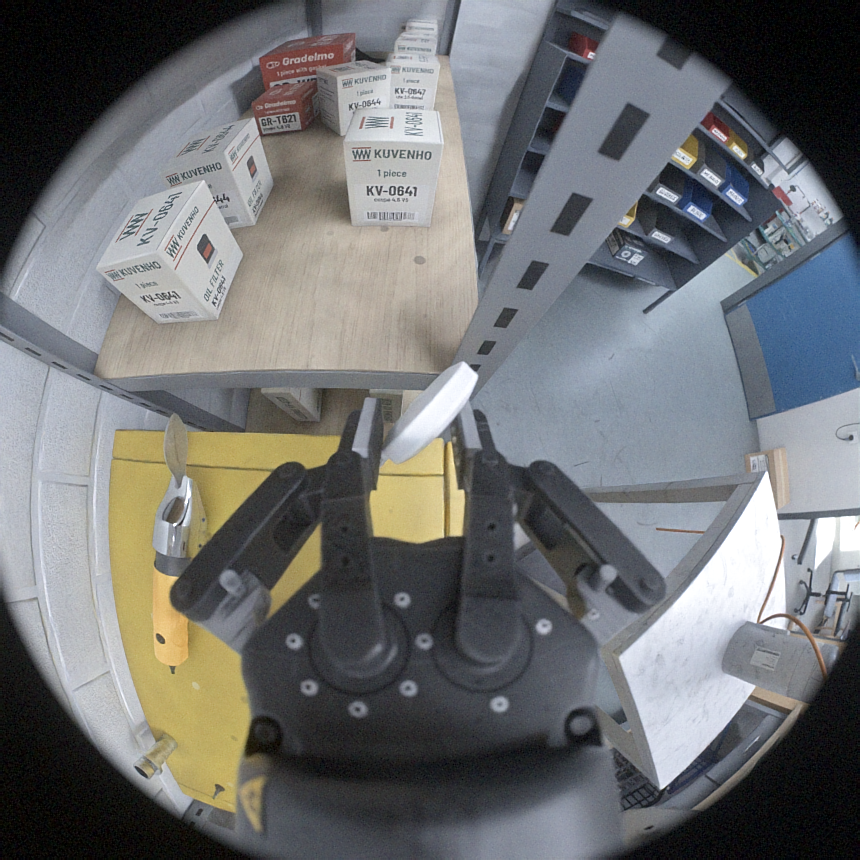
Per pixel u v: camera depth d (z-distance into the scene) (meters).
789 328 1.141
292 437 0.283
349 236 0.271
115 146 0.118
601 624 0.061
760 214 0.621
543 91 0.506
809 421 1.110
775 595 0.303
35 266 0.090
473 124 0.806
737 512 0.327
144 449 0.254
